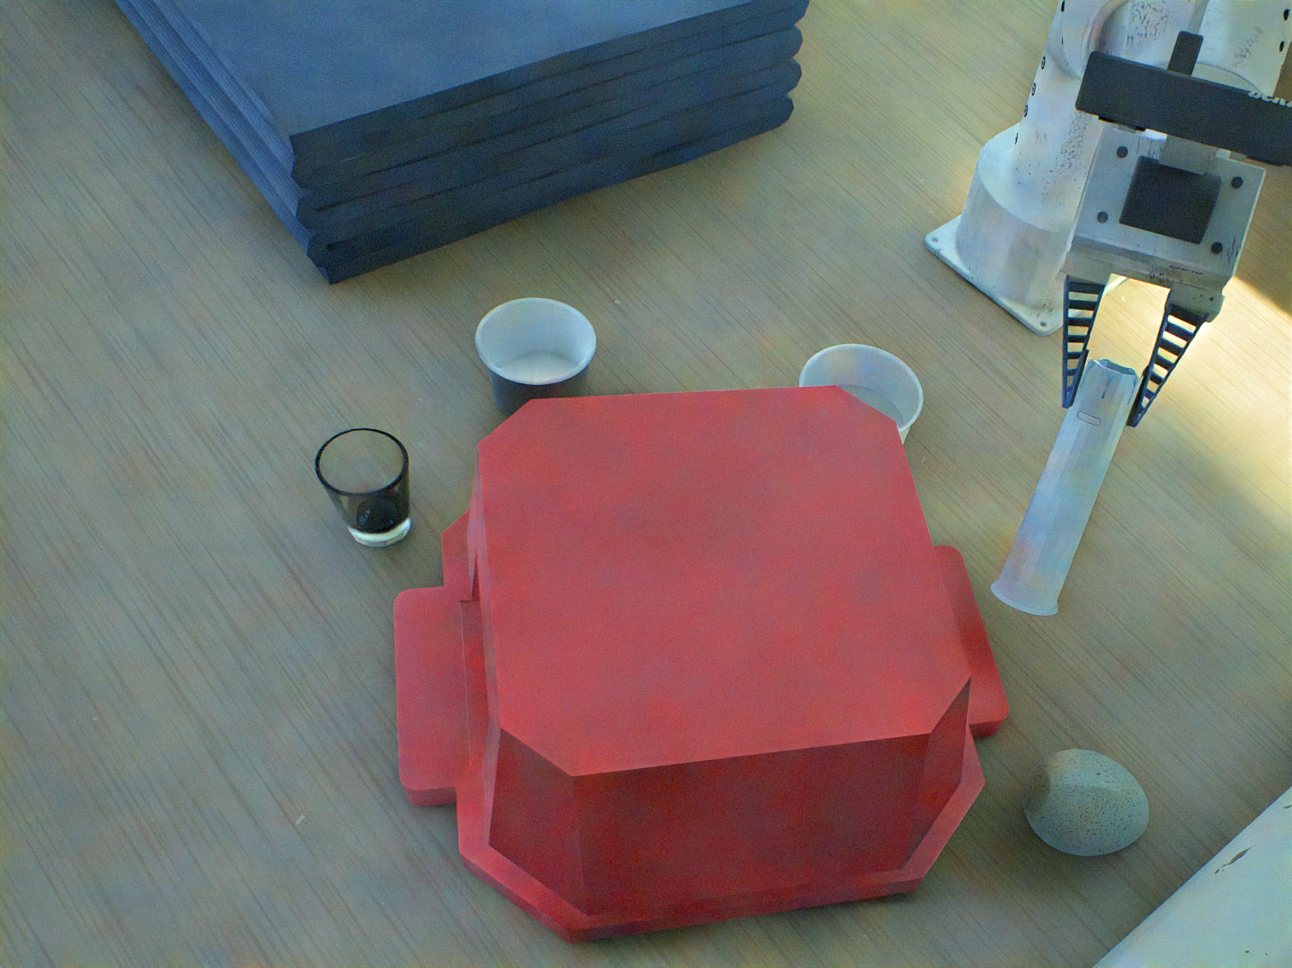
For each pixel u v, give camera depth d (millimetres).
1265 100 556
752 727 562
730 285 882
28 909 585
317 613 691
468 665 668
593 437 635
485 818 622
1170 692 757
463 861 621
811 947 636
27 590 670
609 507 613
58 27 910
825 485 643
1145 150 634
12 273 783
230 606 685
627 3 838
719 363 840
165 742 638
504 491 608
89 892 593
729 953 628
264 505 723
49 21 912
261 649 674
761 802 579
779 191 944
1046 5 1143
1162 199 619
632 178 922
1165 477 851
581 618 577
